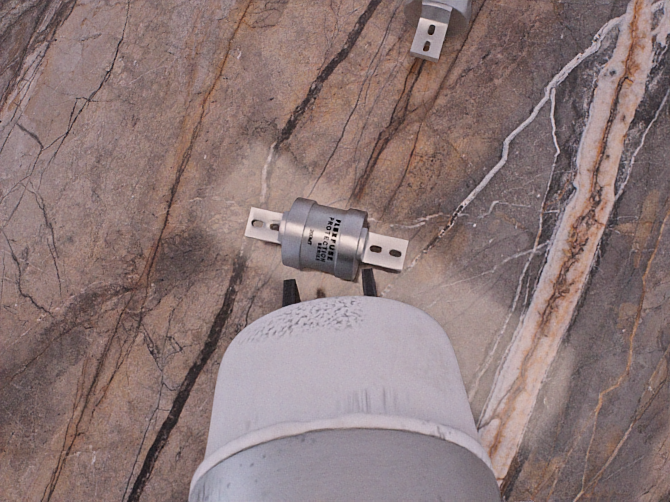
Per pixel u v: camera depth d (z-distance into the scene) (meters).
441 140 0.233
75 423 0.232
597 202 0.225
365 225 0.216
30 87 0.251
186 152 0.241
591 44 0.232
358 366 0.133
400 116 0.235
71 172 0.244
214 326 0.232
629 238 0.222
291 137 0.238
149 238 0.238
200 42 0.246
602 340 0.219
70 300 0.238
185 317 0.233
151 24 0.249
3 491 0.232
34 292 0.240
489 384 0.221
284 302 0.177
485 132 0.231
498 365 0.221
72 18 0.253
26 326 0.239
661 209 0.222
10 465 0.233
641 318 0.219
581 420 0.216
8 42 0.255
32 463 0.232
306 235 0.205
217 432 0.134
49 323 0.238
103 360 0.234
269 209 0.235
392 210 0.231
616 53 0.231
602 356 0.218
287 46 0.242
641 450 0.213
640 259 0.221
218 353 0.231
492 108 0.232
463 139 0.232
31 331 0.238
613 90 0.229
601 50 0.231
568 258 0.223
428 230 0.229
